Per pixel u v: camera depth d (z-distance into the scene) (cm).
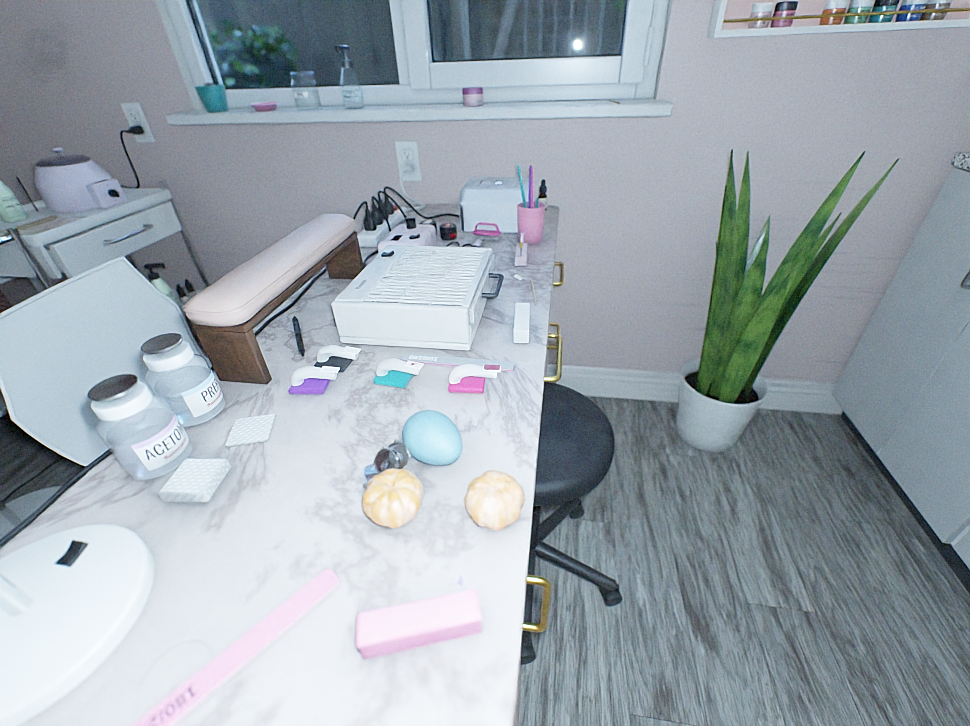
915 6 96.1
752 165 123.1
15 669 32.8
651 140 123.5
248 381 64.2
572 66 117.5
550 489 77.5
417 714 31.4
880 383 134.5
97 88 139.5
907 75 107.1
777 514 130.0
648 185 130.3
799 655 99.9
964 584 111.1
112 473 51.1
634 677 97.5
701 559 119.4
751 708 92.3
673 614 108.1
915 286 123.7
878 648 100.6
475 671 33.5
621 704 93.6
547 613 55.4
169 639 36.1
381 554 41.6
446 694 32.3
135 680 33.7
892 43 104.2
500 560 40.7
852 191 122.9
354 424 56.6
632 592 112.8
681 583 114.2
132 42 130.2
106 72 136.3
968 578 110.2
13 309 78.7
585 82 119.1
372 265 80.5
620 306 154.0
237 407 60.2
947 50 103.4
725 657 100.1
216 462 49.5
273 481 49.3
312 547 42.5
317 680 33.3
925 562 116.6
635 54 114.0
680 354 161.1
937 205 118.2
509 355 68.3
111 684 33.6
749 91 113.7
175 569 41.1
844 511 130.1
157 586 39.8
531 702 94.4
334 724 31.1
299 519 45.1
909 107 110.5
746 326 125.3
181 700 32.2
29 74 140.3
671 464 146.9
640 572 117.0
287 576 40.1
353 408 59.2
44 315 84.0
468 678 33.1
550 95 124.0
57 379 84.4
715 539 124.1
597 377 171.3
